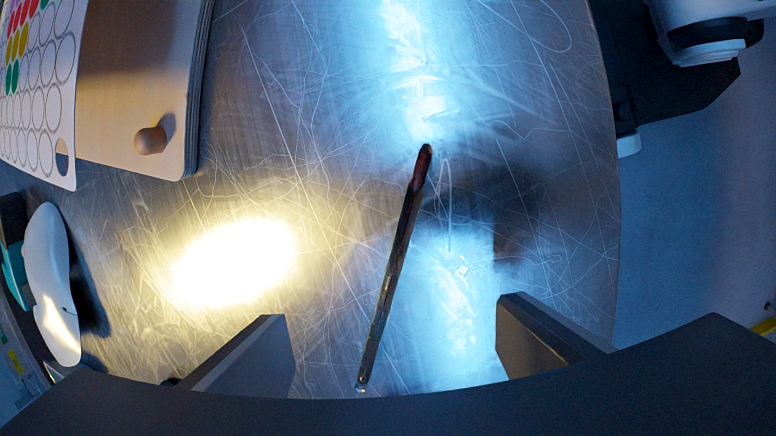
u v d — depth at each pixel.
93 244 0.173
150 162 0.127
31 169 0.081
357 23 0.102
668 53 0.364
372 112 0.111
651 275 0.888
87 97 0.128
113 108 0.125
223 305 0.152
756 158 0.663
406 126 0.110
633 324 0.947
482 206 0.112
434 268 0.122
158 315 0.171
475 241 0.116
